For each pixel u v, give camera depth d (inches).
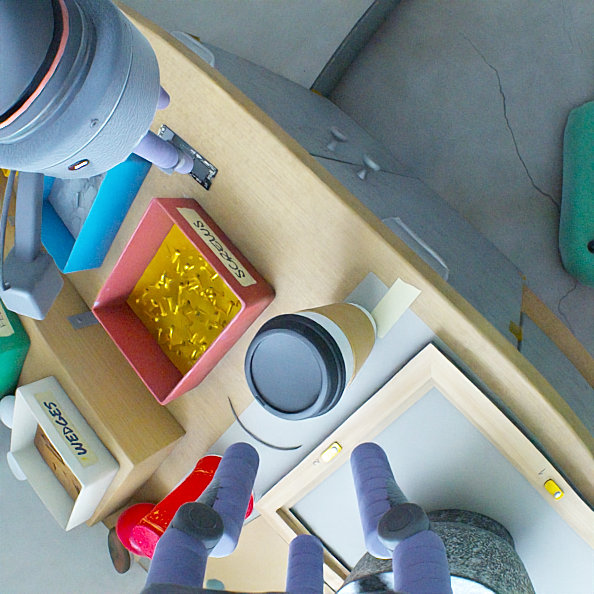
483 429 11.83
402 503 4.47
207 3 27.42
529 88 38.29
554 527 11.25
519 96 39.04
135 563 23.09
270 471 16.18
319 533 15.64
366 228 12.60
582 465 10.67
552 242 40.47
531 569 11.80
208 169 14.83
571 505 10.45
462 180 43.51
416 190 34.48
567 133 33.69
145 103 6.93
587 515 10.25
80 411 16.53
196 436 17.79
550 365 20.14
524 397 11.34
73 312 18.82
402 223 16.90
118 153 7.20
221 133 14.39
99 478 14.99
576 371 23.60
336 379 9.45
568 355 38.10
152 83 6.99
